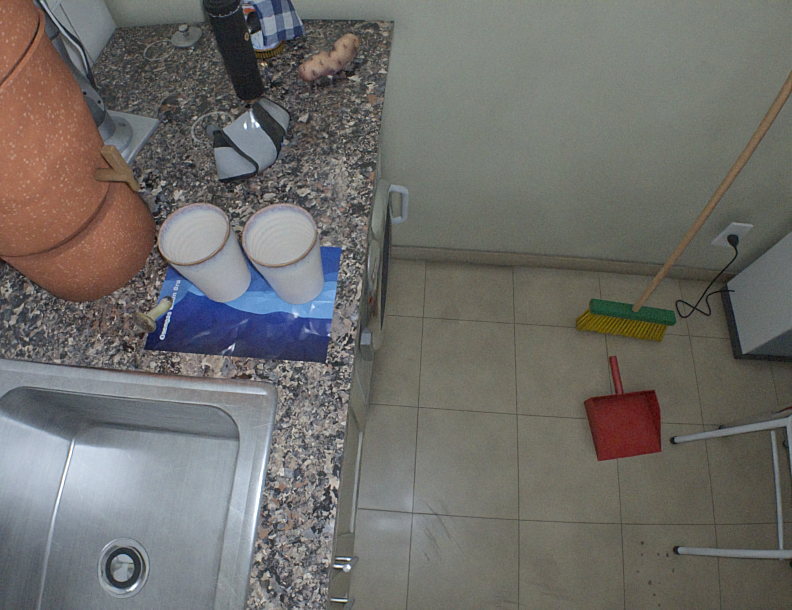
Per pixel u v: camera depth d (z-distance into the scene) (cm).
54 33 53.1
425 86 101.3
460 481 139.4
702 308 162.0
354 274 63.3
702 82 91.2
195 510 67.1
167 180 70.0
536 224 146.0
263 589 48.2
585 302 162.9
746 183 117.7
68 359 58.4
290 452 54.0
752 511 134.2
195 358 58.5
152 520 66.4
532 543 132.4
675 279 166.7
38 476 63.4
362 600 126.6
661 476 139.3
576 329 158.8
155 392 56.5
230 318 60.6
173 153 72.2
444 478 139.7
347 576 106.6
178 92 78.0
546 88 98.7
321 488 52.4
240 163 66.1
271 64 80.5
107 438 71.2
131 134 72.2
